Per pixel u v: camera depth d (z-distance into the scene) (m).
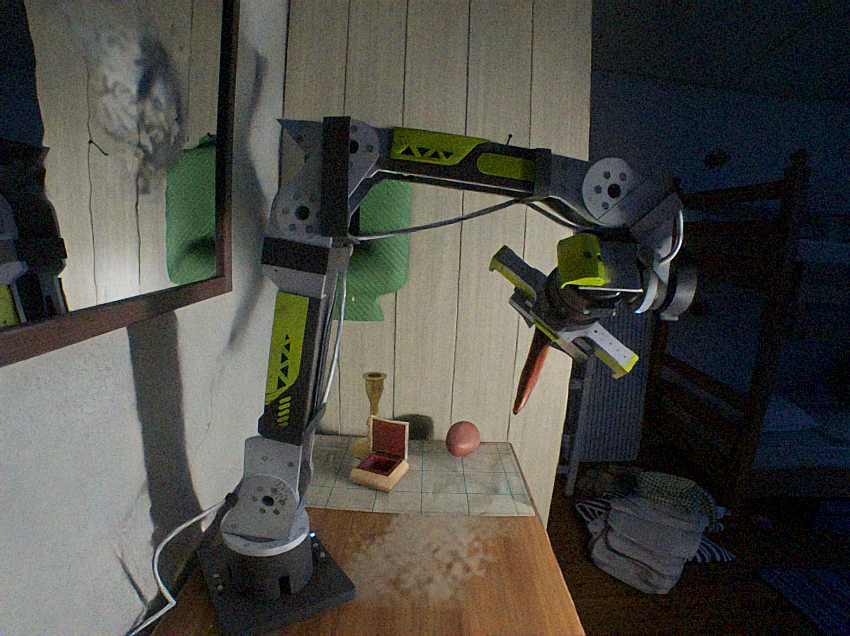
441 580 0.470
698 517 1.501
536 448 0.888
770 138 2.351
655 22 1.805
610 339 0.442
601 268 0.344
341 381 0.864
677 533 1.506
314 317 0.356
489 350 0.847
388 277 0.766
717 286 2.548
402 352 0.850
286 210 0.338
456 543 0.538
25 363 0.259
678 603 1.417
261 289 0.741
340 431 0.886
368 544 0.530
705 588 1.480
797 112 2.315
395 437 0.698
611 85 2.322
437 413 0.875
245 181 0.637
